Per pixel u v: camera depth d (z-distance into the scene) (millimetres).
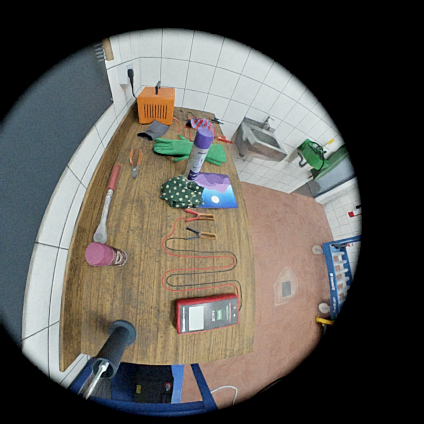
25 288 134
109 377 134
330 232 1552
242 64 442
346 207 1265
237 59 422
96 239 348
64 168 219
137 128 594
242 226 428
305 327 947
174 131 603
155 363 252
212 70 522
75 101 187
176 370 449
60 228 244
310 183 1864
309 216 1610
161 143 490
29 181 140
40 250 184
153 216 414
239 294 341
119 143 495
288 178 1395
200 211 434
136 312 307
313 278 1205
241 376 766
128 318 298
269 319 1014
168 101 474
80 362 241
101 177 394
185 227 409
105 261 215
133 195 436
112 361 150
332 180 1366
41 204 173
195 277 355
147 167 488
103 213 377
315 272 1240
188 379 767
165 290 336
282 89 500
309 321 975
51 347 162
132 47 339
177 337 287
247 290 347
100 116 303
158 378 324
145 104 490
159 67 534
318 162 714
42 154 154
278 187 1640
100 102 278
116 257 268
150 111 527
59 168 204
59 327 197
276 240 1375
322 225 1583
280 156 781
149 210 420
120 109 451
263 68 423
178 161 513
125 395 363
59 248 241
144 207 423
